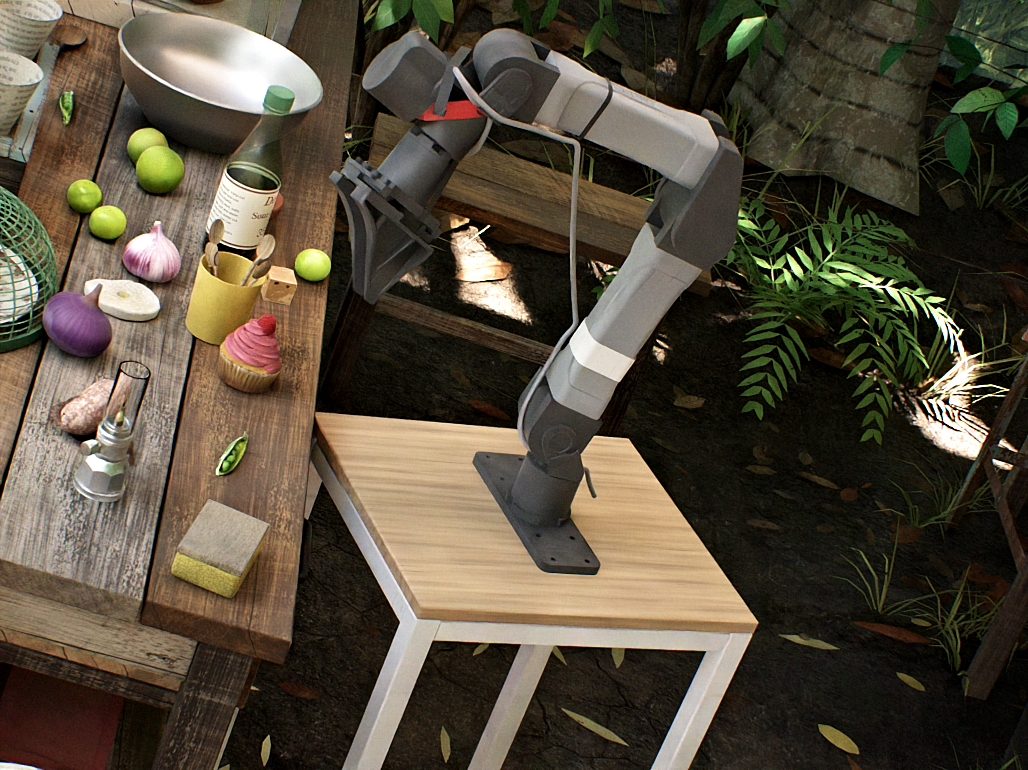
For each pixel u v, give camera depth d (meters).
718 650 2.762
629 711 4.047
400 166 2.513
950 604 4.684
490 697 3.949
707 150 2.558
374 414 4.563
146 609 2.332
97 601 2.324
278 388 2.727
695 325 5.216
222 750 3.010
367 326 4.489
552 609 2.644
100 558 2.357
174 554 2.404
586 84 2.514
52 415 2.533
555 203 4.487
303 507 2.548
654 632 2.711
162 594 2.343
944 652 4.530
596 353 2.667
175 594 2.350
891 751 4.200
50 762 2.726
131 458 2.514
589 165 5.529
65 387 2.585
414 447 2.826
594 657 4.144
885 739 4.225
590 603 2.678
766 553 4.615
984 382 5.406
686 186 2.578
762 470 4.872
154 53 3.238
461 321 4.596
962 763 4.240
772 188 5.702
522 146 5.486
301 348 2.817
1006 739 4.351
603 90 2.524
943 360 5.365
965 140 5.203
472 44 5.720
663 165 2.567
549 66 2.494
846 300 5.073
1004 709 4.433
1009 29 6.258
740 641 2.765
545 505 2.746
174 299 2.813
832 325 5.384
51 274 2.645
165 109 3.083
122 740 2.903
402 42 2.493
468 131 2.516
